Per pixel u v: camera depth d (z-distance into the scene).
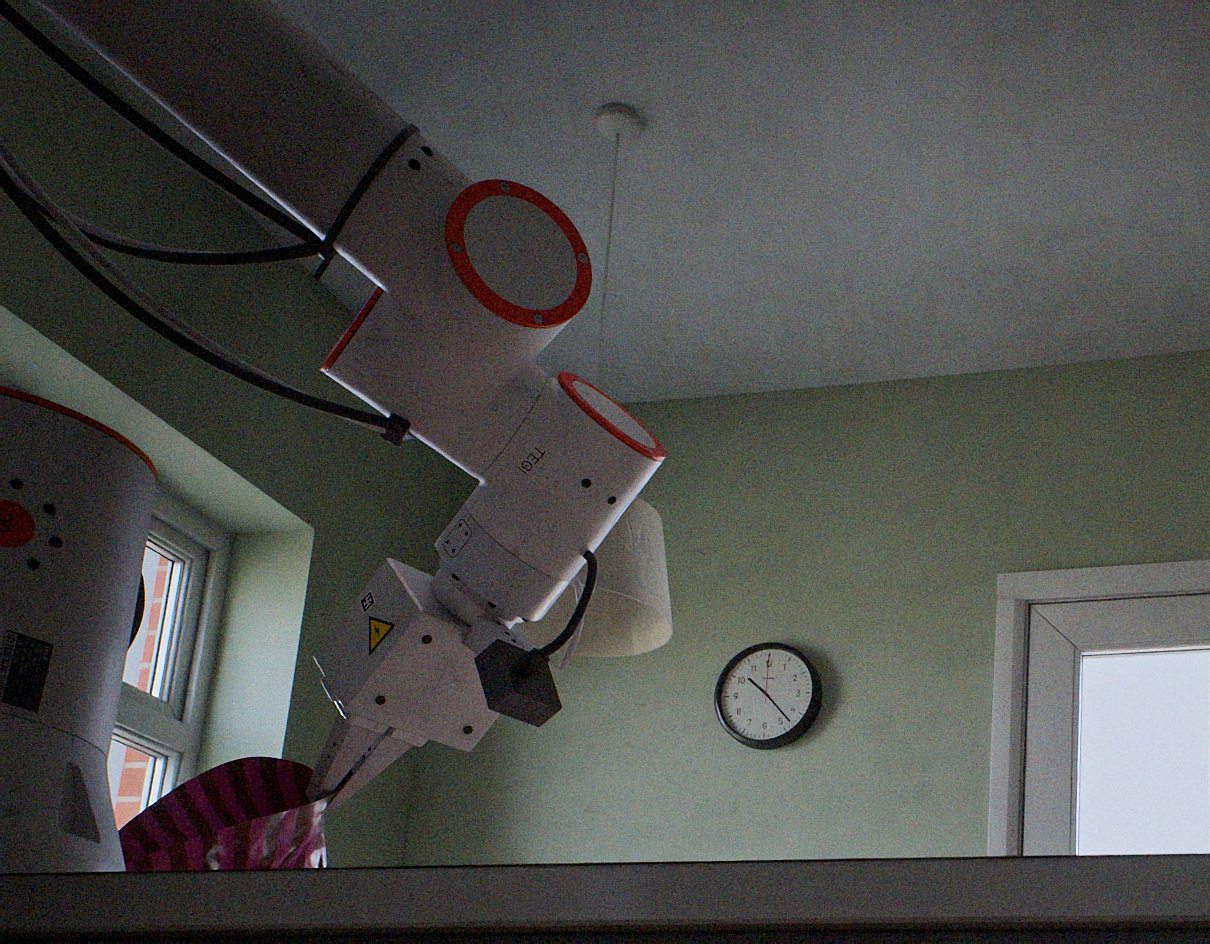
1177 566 3.647
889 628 3.796
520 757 3.938
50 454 0.737
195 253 0.908
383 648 1.048
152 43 0.840
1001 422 3.867
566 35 2.952
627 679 3.926
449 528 1.058
